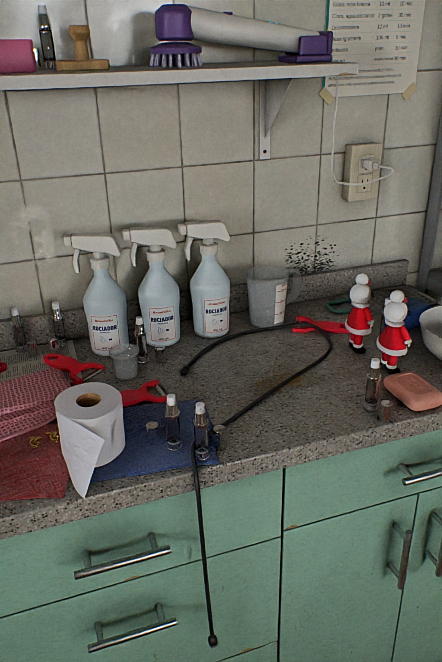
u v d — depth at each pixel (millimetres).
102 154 1087
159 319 1128
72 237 1046
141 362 1104
